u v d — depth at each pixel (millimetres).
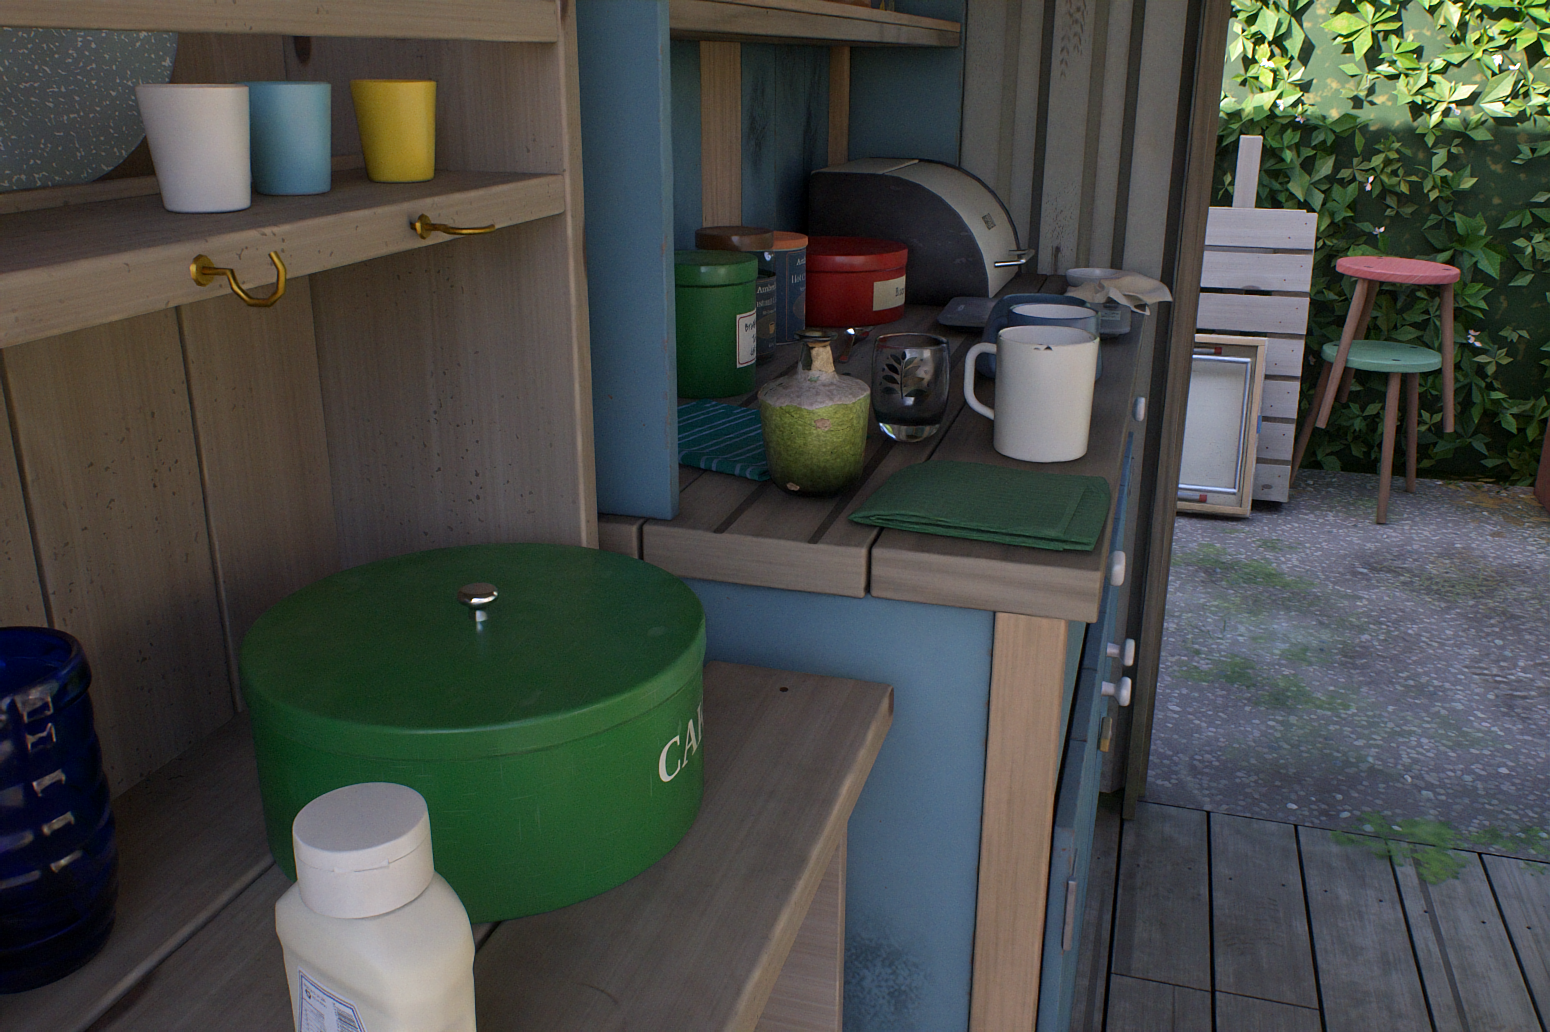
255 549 784
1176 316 1916
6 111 561
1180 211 1937
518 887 593
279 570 808
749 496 954
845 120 1926
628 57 810
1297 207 3883
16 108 567
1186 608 3035
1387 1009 1754
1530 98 3682
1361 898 1987
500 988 555
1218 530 3542
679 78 1342
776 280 1435
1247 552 3384
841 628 891
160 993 551
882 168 1755
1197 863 2071
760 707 797
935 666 880
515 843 585
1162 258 1940
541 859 593
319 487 839
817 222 1707
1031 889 905
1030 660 853
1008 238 1865
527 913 599
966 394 1092
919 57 1886
